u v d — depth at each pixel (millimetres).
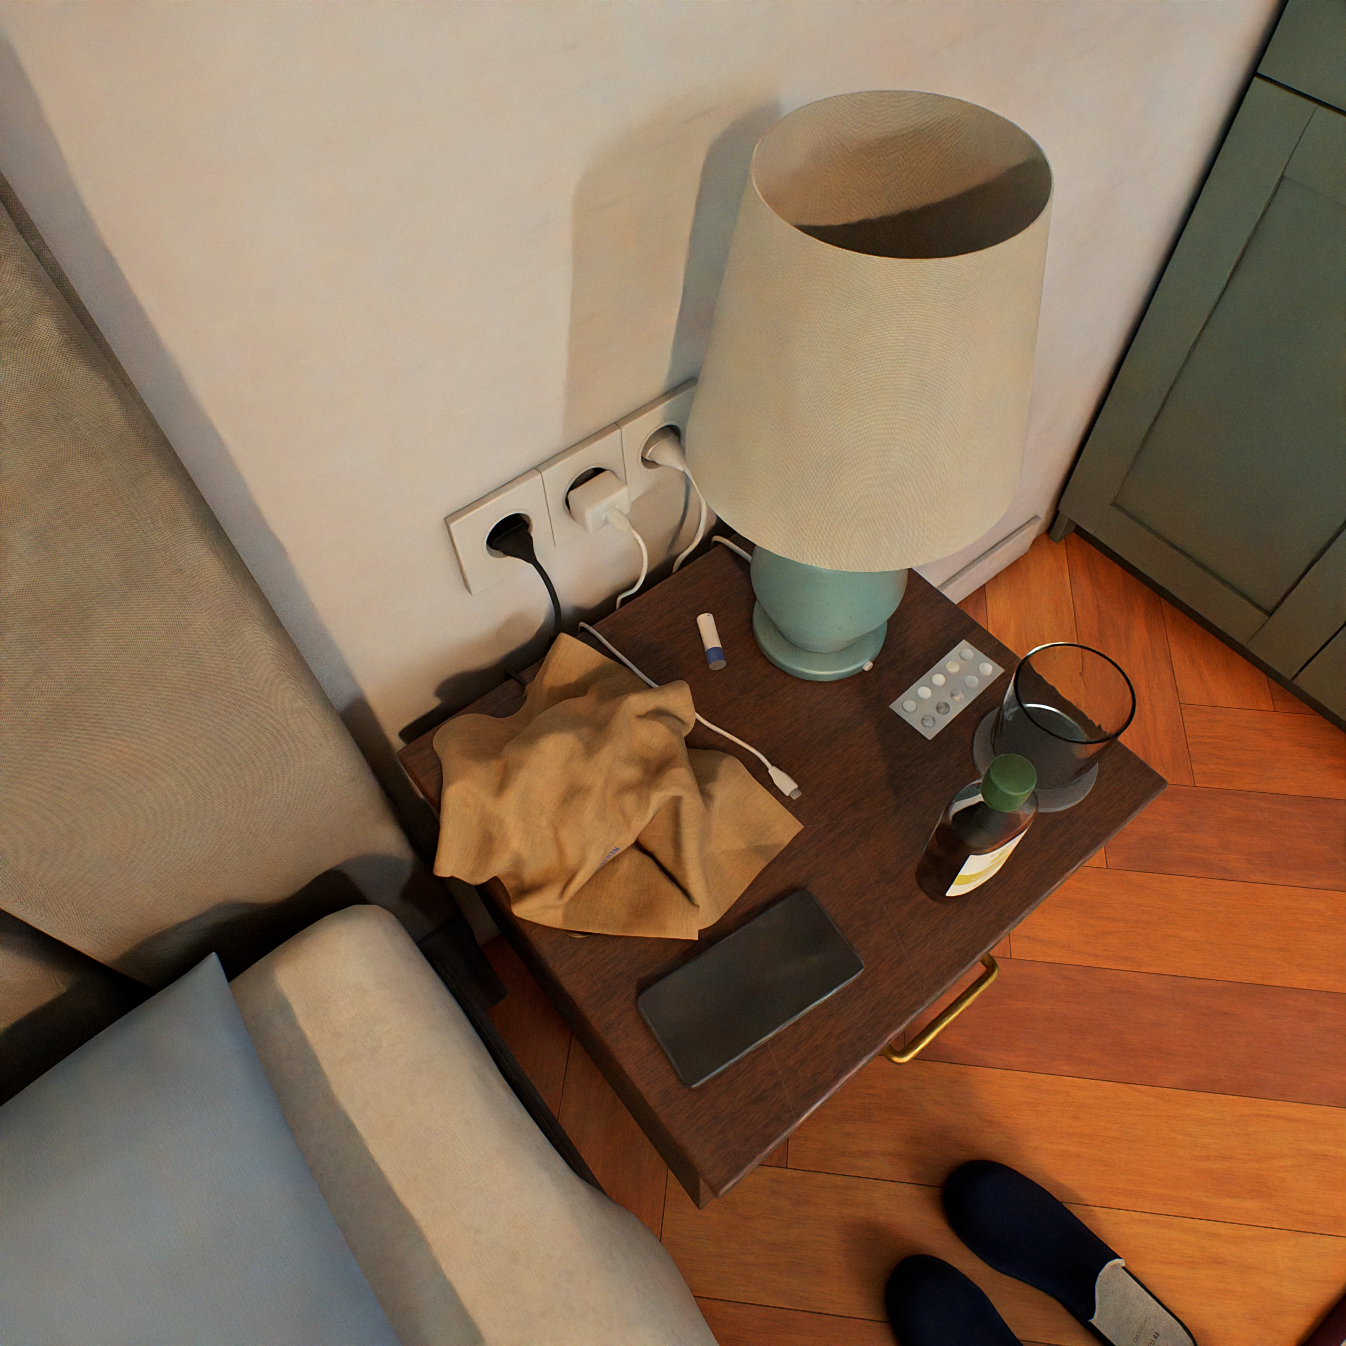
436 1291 545
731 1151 614
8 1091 648
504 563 737
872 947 680
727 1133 619
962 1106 1131
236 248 463
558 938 689
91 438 391
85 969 636
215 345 488
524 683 791
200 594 477
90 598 437
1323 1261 1042
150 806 547
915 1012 657
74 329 361
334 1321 474
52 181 398
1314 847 1290
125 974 647
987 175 546
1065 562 1554
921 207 591
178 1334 448
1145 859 1286
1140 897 1259
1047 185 494
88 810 520
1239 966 1209
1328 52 910
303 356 523
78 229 415
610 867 701
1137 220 1049
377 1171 578
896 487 541
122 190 416
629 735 696
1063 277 1028
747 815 734
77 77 380
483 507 680
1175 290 1158
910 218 601
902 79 674
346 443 580
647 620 834
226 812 594
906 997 662
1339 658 1252
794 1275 1045
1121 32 801
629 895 689
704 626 813
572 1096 1145
